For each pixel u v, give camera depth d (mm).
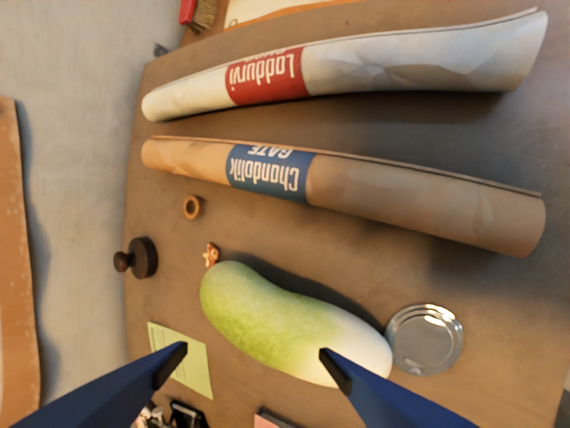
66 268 356
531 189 155
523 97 153
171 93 279
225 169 237
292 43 249
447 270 190
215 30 411
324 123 237
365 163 184
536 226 123
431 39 146
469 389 179
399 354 198
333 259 239
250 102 249
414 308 201
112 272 440
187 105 278
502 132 163
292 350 179
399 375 210
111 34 344
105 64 350
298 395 264
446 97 182
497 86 142
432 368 188
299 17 243
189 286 341
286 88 215
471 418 177
